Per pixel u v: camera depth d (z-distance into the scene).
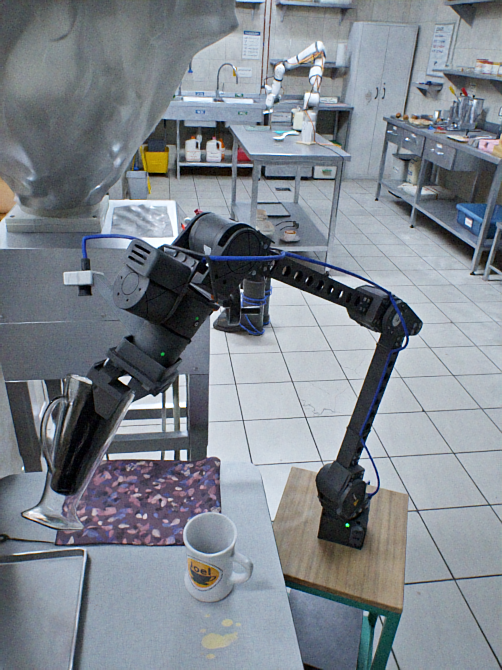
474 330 3.393
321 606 1.412
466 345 3.216
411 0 6.540
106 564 0.947
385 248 4.694
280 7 6.395
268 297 3.245
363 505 1.113
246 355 2.998
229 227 0.582
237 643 0.833
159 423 2.439
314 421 2.504
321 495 1.138
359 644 1.329
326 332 3.280
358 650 1.315
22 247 0.971
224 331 3.229
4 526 1.009
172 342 0.606
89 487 1.095
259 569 0.952
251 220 3.773
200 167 7.172
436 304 3.713
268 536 1.016
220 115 6.288
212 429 2.419
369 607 1.045
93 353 1.092
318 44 3.873
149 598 0.893
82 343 1.078
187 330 0.608
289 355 3.020
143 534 0.996
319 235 4.171
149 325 0.608
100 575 0.927
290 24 6.496
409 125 5.159
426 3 6.170
